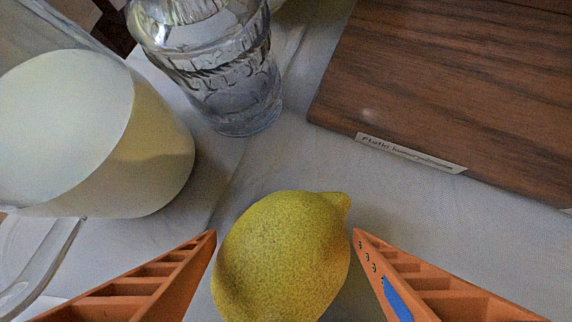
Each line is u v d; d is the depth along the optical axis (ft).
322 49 0.800
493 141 0.603
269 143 0.701
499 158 0.588
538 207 0.594
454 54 0.696
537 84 0.647
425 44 0.715
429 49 0.708
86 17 3.117
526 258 0.560
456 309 0.251
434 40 0.717
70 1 2.909
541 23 0.711
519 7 0.736
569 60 0.664
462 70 0.677
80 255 0.632
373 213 0.616
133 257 0.621
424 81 0.674
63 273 0.620
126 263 0.617
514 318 0.232
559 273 0.545
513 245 0.570
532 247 0.566
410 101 0.656
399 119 0.641
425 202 0.616
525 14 0.726
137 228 0.645
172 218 0.648
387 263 0.319
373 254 0.354
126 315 0.242
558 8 0.704
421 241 0.587
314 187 0.649
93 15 3.190
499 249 0.570
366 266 0.384
